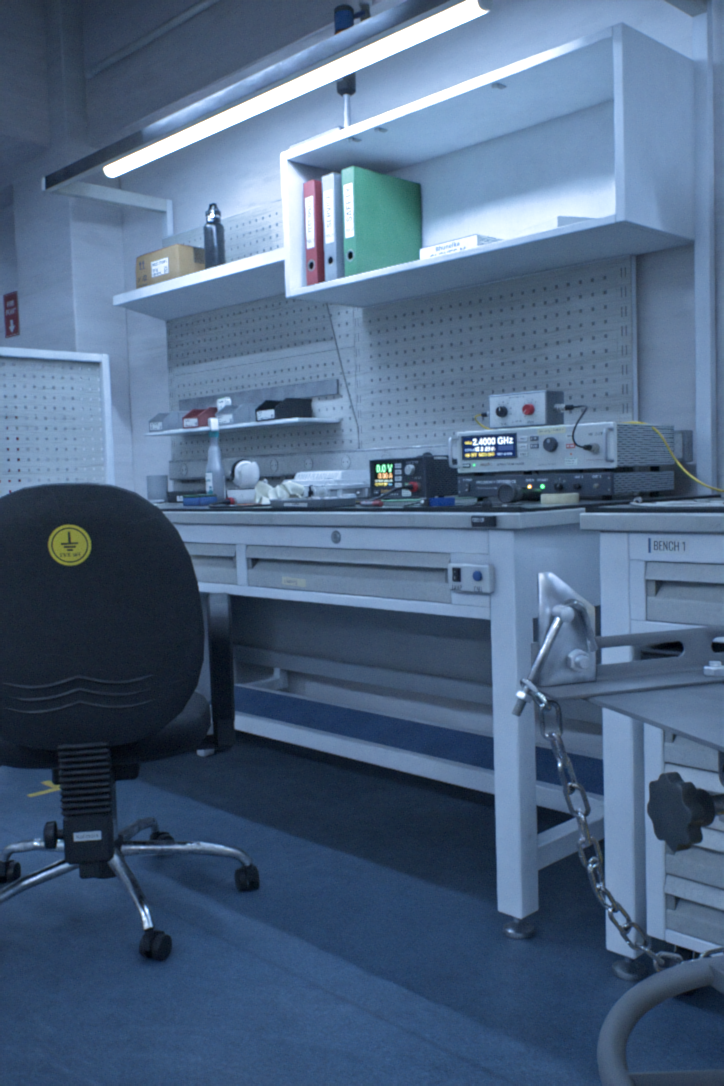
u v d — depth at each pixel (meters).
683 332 2.600
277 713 3.241
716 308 2.533
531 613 2.000
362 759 2.879
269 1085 1.555
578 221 2.493
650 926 1.780
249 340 3.756
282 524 2.416
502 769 2.008
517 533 1.962
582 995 1.793
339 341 3.416
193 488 4.071
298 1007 1.782
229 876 2.383
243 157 3.805
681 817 0.614
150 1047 1.670
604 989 1.811
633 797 1.805
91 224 4.313
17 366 3.704
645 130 2.326
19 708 1.888
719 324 2.530
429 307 3.123
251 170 3.777
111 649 1.889
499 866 2.030
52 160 4.316
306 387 3.531
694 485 2.606
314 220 3.058
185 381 4.061
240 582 2.572
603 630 1.822
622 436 2.267
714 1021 1.695
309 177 3.135
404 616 3.241
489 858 2.445
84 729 1.905
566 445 2.311
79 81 4.259
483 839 2.573
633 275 2.641
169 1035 1.704
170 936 1.988
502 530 1.969
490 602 2.005
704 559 1.676
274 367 3.665
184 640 1.934
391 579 2.197
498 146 2.921
